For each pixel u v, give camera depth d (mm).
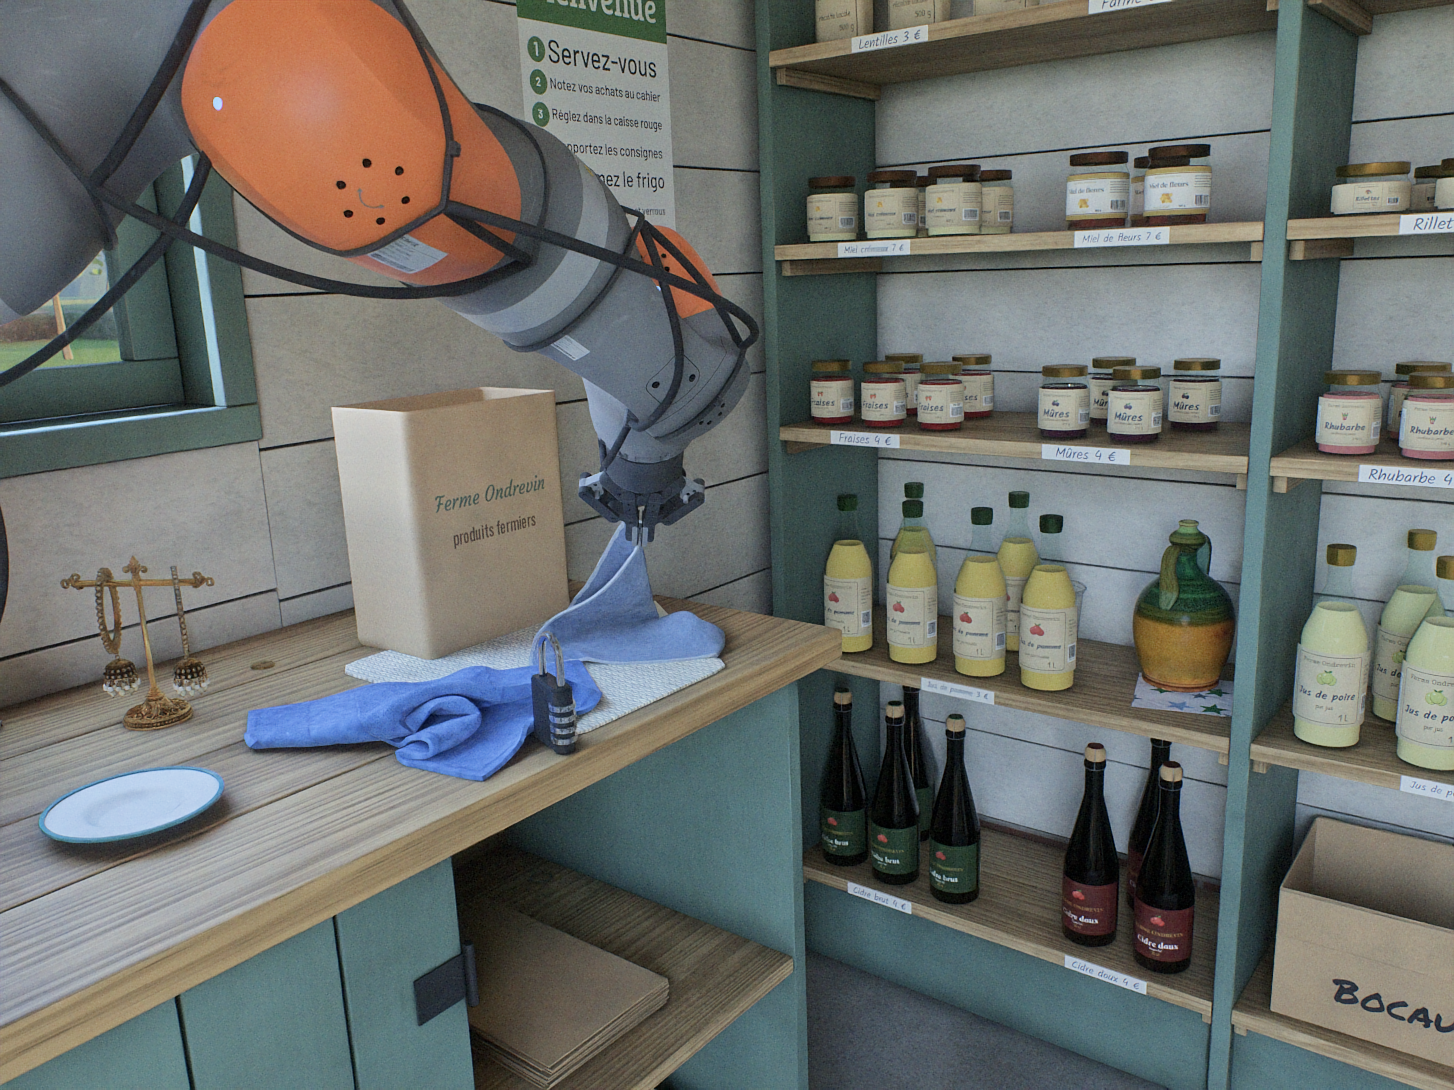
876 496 2303
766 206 1945
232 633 1332
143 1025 734
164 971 715
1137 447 1664
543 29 1584
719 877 1430
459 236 654
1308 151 1514
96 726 1085
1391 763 1555
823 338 2095
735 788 1383
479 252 686
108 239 630
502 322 801
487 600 1278
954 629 1937
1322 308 1675
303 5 562
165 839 857
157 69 604
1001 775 2273
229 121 567
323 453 1396
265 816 888
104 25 587
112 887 792
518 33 1553
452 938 928
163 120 629
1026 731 2218
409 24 605
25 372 655
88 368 1238
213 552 1303
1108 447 1674
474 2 1492
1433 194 1519
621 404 956
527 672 1165
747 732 1352
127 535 1226
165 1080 750
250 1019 794
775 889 1377
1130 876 1994
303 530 1387
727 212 1935
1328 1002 1673
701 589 1996
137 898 776
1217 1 1507
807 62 1848
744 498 2062
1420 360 1699
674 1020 1272
